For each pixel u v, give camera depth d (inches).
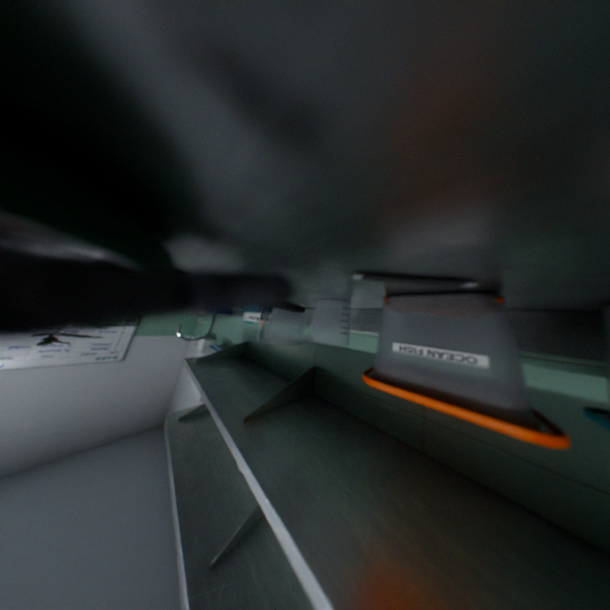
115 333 54.71
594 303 6.63
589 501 7.13
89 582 26.63
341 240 3.56
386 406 13.41
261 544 12.00
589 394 7.77
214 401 15.03
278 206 2.67
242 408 14.34
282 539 6.35
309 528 6.48
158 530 33.61
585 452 7.47
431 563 5.83
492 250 3.38
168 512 36.72
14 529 31.79
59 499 37.19
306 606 9.57
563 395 8.21
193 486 15.50
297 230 3.33
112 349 54.15
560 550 6.55
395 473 9.33
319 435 11.86
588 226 2.45
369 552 5.96
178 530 12.39
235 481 16.33
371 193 2.23
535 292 5.92
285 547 6.18
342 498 7.72
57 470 43.36
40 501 36.50
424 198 2.23
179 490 15.04
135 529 33.43
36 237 4.66
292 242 3.87
